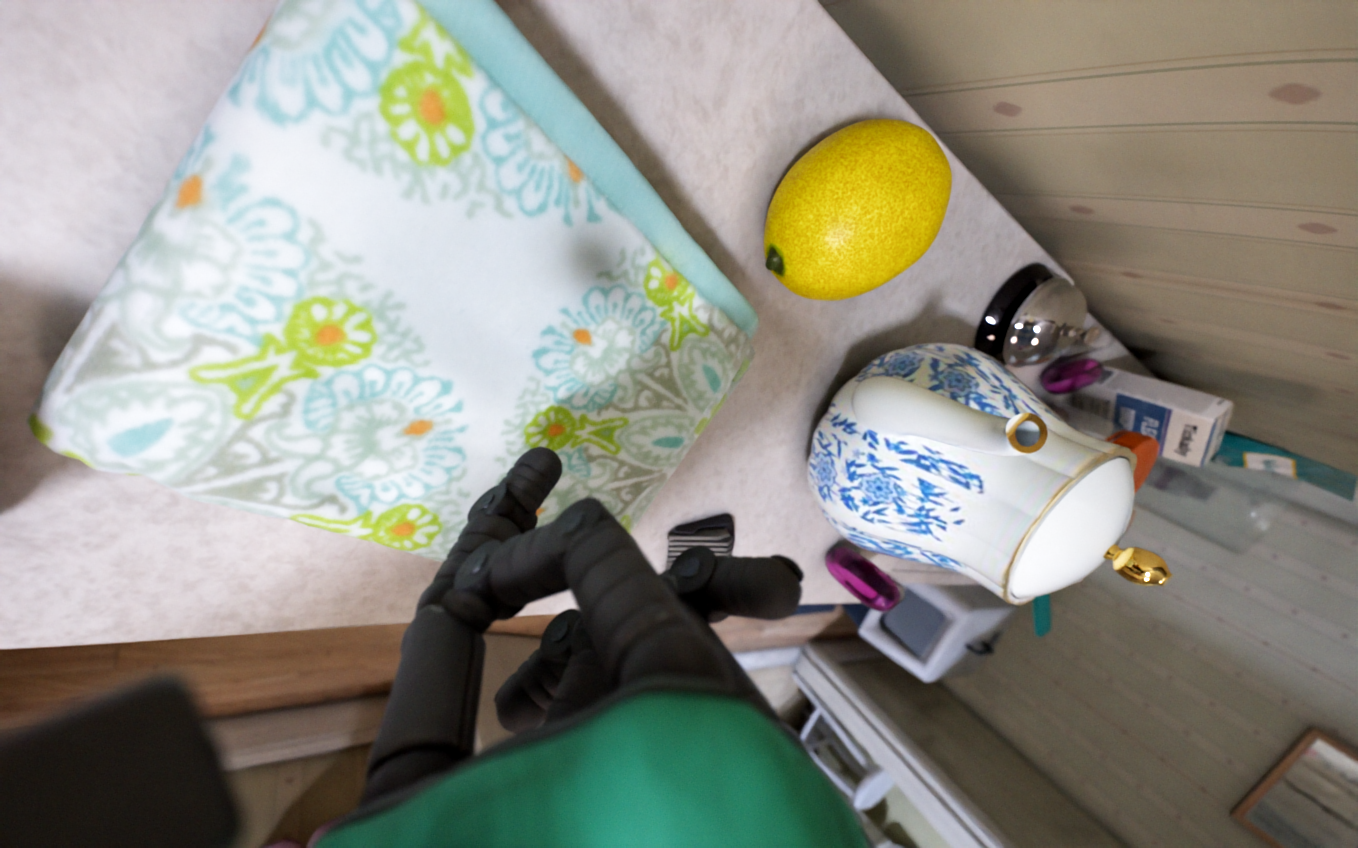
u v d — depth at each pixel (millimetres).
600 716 76
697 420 253
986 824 1739
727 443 339
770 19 233
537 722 155
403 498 202
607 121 218
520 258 182
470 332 188
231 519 216
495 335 193
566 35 198
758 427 347
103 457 158
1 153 148
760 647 2130
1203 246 356
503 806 72
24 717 939
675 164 239
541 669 155
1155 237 369
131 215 165
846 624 2430
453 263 172
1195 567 1925
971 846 1733
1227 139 250
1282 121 226
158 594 216
